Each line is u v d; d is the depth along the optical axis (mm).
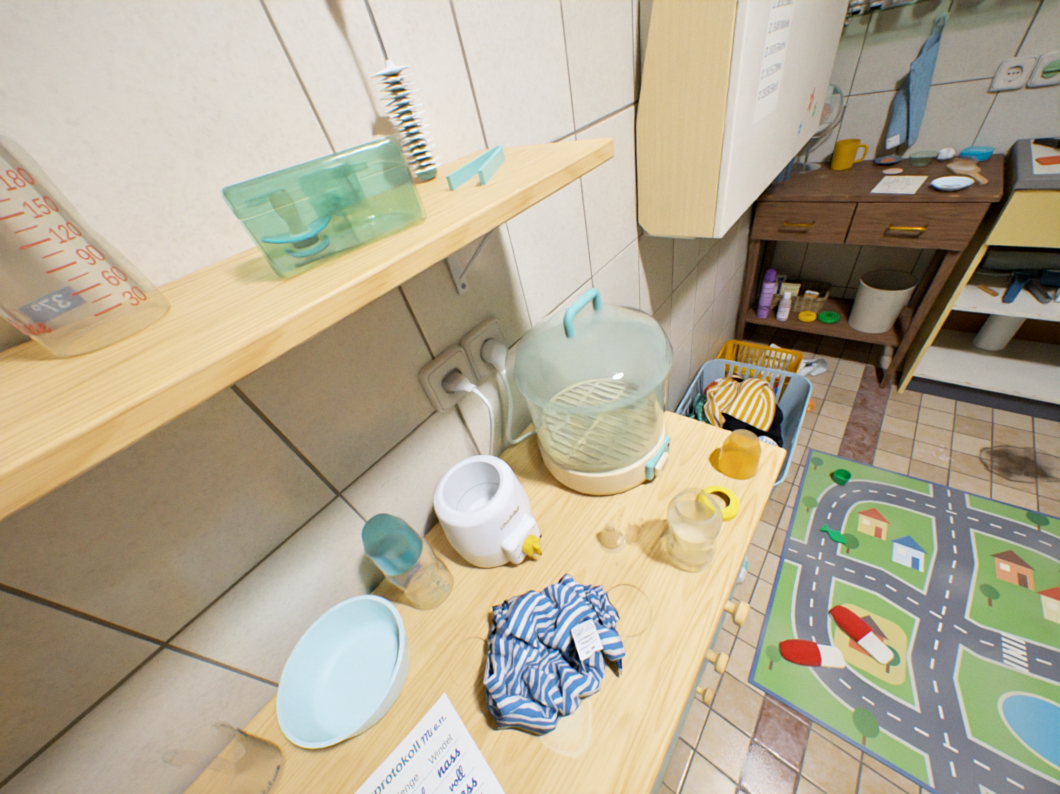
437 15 414
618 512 593
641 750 395
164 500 356
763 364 1889
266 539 439
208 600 411
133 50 269
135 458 332
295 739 410
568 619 447
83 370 210
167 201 302
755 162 805
